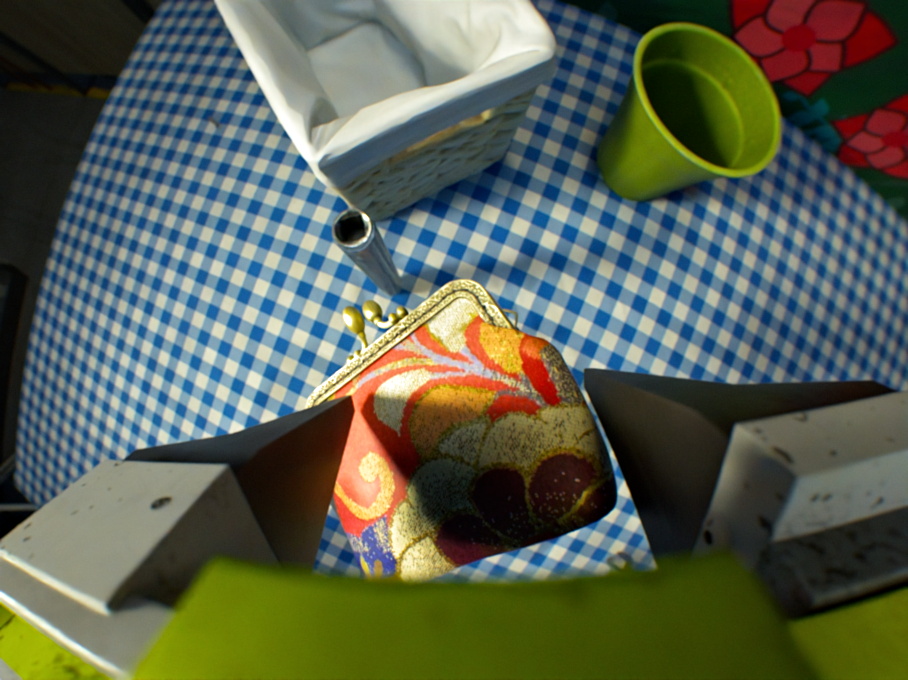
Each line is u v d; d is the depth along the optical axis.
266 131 0.305
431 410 0.097
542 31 0.131
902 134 0.128
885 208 0.186
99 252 0.353
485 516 0.084
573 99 0.253
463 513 0.087
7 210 1.351
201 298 0.329
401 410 0.104
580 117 0.254
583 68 0.247
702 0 0.166
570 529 0.073
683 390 0.051
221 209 0.319
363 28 0.254
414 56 0.251
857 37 0.105
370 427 0.111
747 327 0.238
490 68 0.138
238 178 0.314
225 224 0.319
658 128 0.151
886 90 0.116
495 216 0.276
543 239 0.270
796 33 0.137
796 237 0.219
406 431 0.100
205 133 0.317
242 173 0.313
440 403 0.096
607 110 0.248
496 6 0.143
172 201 0.329
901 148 0.137
